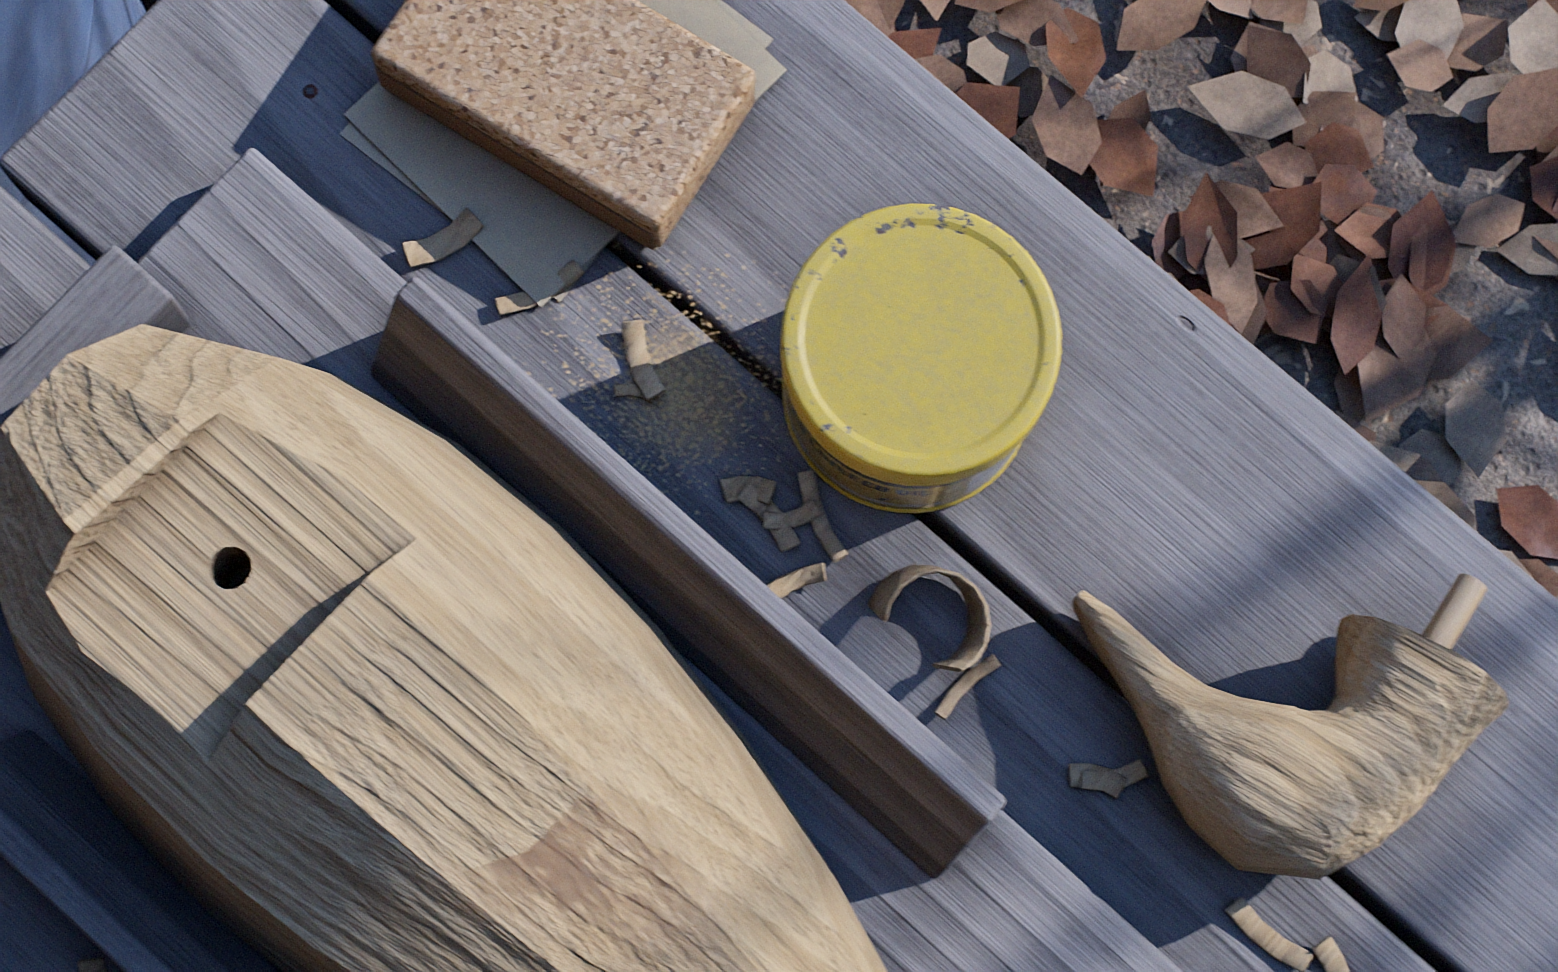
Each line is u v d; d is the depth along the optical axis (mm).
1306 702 857
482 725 730
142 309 826
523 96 861
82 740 765
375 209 886
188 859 765
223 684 741
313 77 895
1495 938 842
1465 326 1765
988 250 819
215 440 756
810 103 896
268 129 891
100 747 750
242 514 751
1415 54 1841
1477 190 1837
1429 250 1774
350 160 889
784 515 864
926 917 821
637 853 739
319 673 727
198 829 744
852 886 823
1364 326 1749
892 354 811
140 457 743
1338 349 1744
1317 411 877
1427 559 867
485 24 865
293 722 723
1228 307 1744
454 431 842
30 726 829
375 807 727
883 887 823
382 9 901
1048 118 1771
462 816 729
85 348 778
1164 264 1761
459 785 729
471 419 832
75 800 812
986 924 821
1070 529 867
